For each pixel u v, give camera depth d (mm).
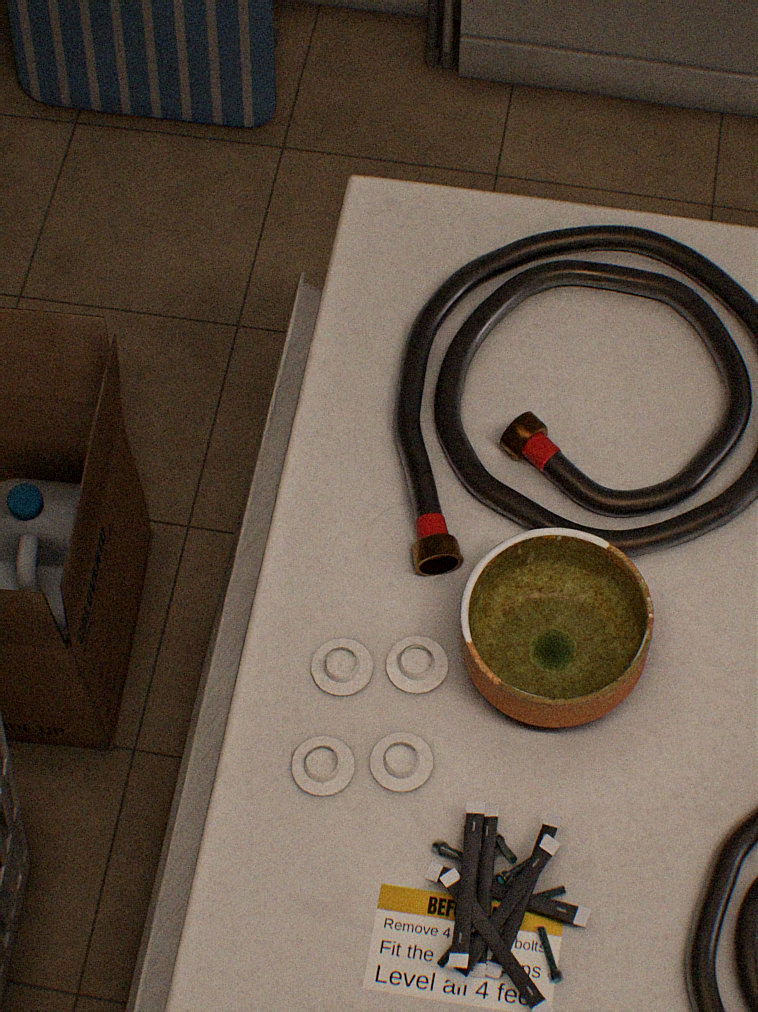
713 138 2778
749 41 2671
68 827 2302
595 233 1474
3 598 1959
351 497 1394
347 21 2882
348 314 1465
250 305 2645
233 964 1240
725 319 1459
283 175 2748
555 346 1450
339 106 2806
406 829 1281
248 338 2620
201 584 2451
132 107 2780
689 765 1298
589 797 1289
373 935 1248
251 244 2692
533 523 1366
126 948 2233
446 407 1405
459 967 1228
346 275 1482
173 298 2651
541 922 1250
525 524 1370
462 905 1222
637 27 2687
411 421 1401
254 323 2631
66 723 2275
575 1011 1223
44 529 2239
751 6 2609
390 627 1348
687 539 1364
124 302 2649
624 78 2769
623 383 1435
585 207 1508
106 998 2205
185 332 2625
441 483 1399
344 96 2814
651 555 1370
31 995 2206
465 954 1206
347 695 1325
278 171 2751
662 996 1226
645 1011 1222
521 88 2820
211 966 1240
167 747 2349
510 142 2774
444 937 1246
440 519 1359
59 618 2321
